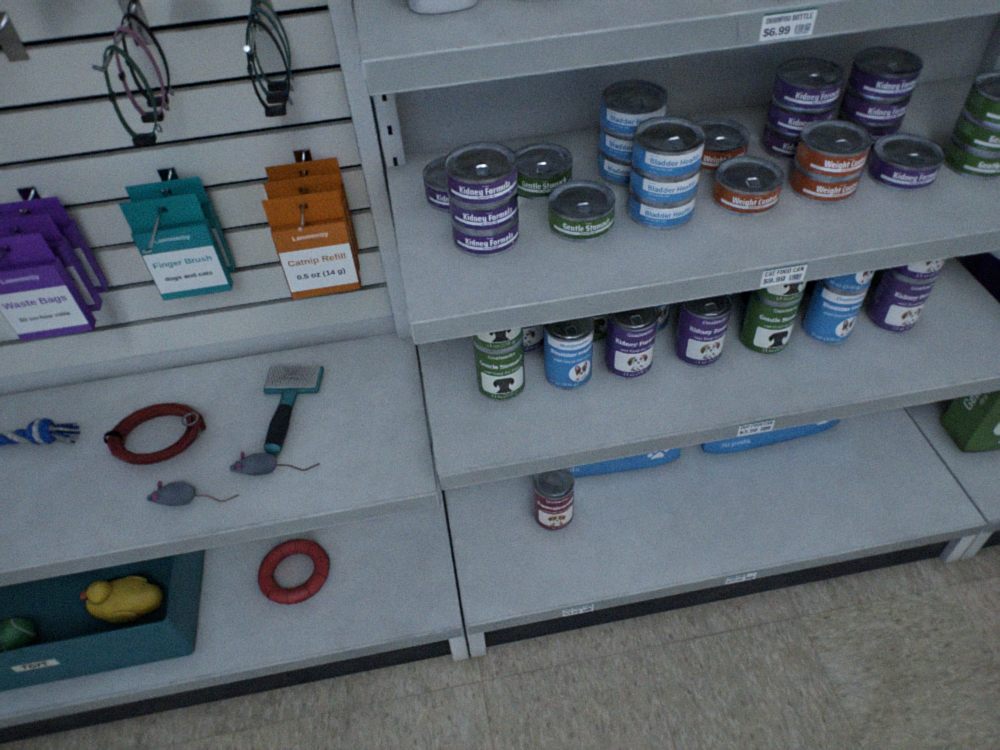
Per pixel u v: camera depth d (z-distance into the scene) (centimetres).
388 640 130.2
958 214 96.4
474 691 137.6
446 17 77.3
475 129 112.3
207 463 118.1
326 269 107.1
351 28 96.1
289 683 138.9
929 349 121.6
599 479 151.0
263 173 109.9
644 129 93.7
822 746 128.4
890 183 100.4
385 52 72.3
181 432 122.7
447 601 134.8
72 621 135.2
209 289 111.4
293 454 118.4
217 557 143.2
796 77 101.0
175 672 128.4
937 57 117.8
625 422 114.4
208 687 134.2
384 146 108.4
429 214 102.1
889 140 103.0
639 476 151.1
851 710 132.2
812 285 129.6
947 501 143.7
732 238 95.3
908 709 131.8
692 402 116.5
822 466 150.5
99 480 116.8
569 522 143.6
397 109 107.9
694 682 136.7
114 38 86.4
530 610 132.8
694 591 142.1
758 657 139.3
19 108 98.6
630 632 143.7
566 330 113.0
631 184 96.5
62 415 126.5
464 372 123.2
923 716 130.9
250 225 117.0
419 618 132.8
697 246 94.6
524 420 115.7
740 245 94.3
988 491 144.8
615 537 141.9
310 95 103.0
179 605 126.9
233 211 113.4
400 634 131.0
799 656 139.0
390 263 123.2
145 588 132.5
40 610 137.0
